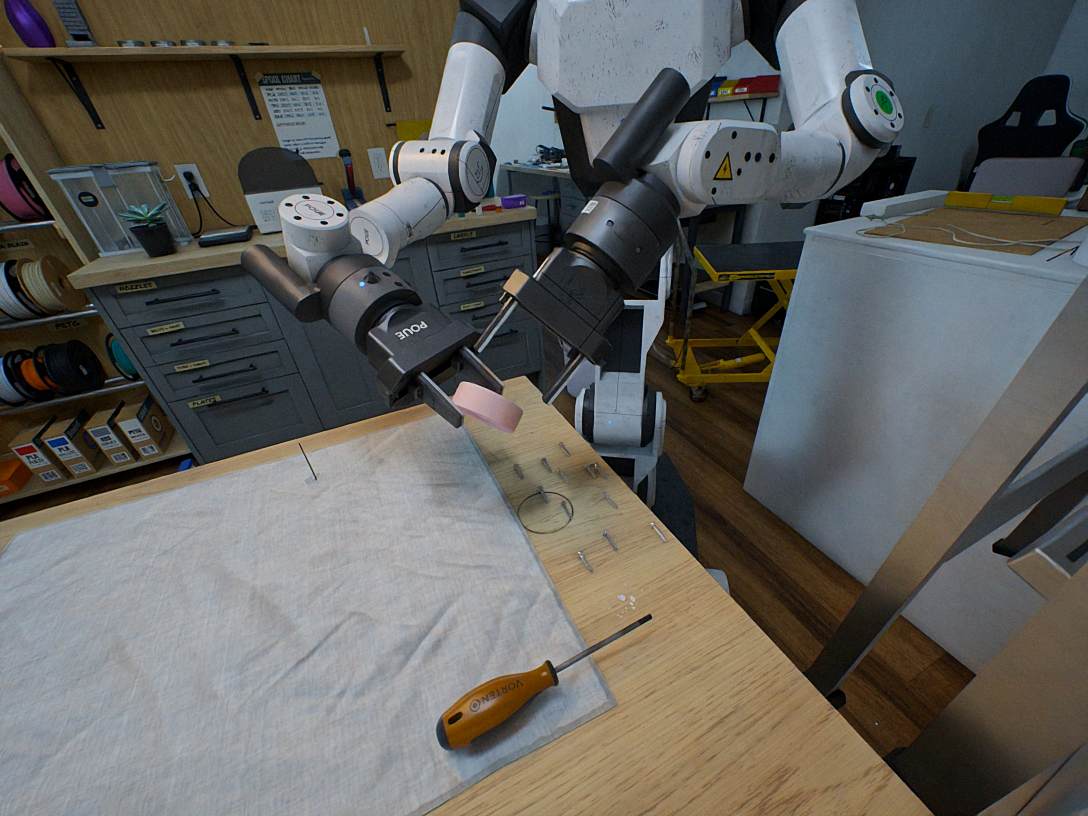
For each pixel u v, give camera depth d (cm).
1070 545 24.2
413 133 185.7
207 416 164.4
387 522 51.4
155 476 191.2
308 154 178.8
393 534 49.7
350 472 59.4
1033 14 281.9
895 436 107.0
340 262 44.2
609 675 35.9
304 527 51.6
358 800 30.1
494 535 48.7
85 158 153.3
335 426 187.0
